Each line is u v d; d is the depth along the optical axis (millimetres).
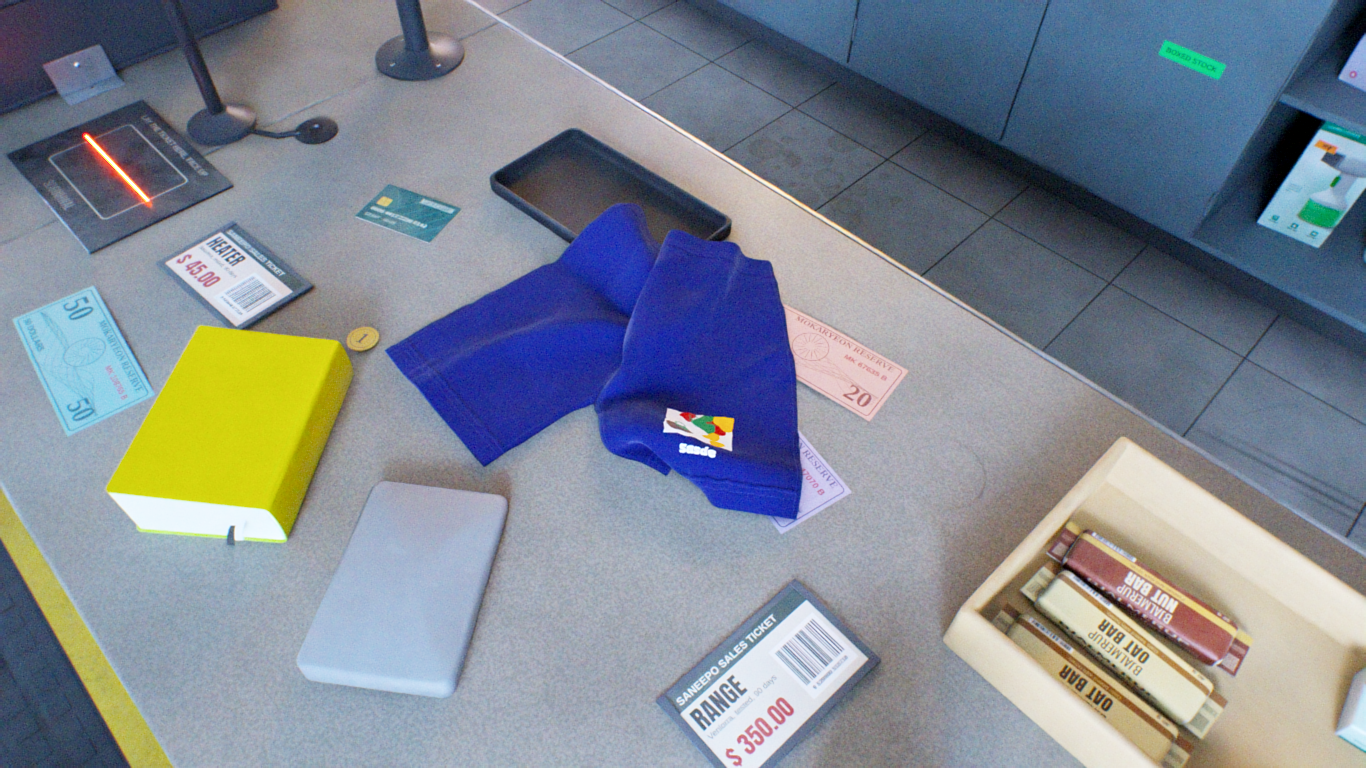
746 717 557
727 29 2821
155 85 978
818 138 2471
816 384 728
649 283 755
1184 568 623
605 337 742
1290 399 1918
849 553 634
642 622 598
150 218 837
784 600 607
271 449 623
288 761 538
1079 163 2142
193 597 603
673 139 935
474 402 706
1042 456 690
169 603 600
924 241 2212
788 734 551
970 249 2197
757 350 744
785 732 552
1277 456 1823
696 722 555
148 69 997
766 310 772
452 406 703
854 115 2542
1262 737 551
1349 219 2115
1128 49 1913
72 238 822
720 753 543
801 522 649
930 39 2247
